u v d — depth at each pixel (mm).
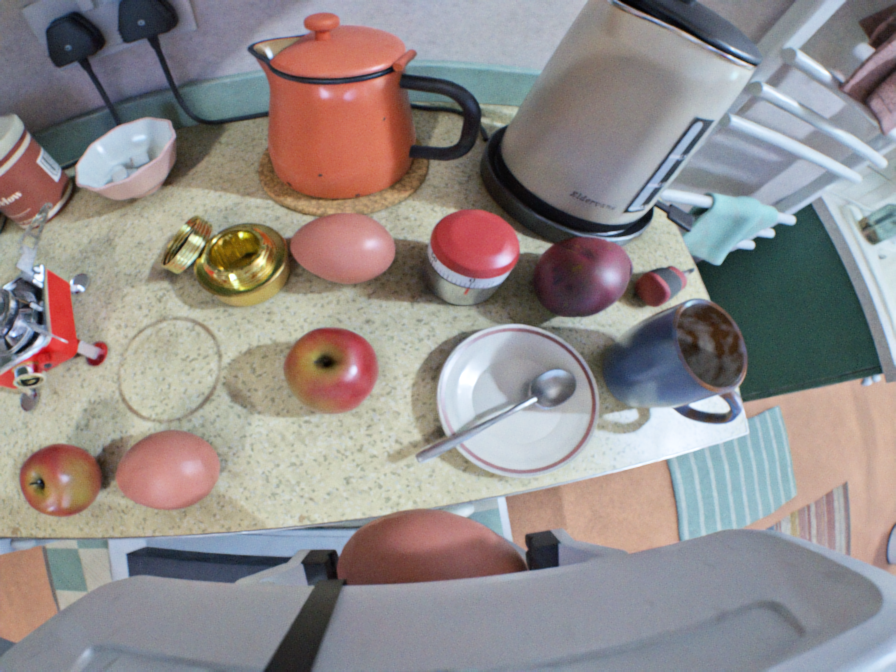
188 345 270
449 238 242
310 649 51
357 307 292
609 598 70
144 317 270
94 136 276
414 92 337
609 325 315
